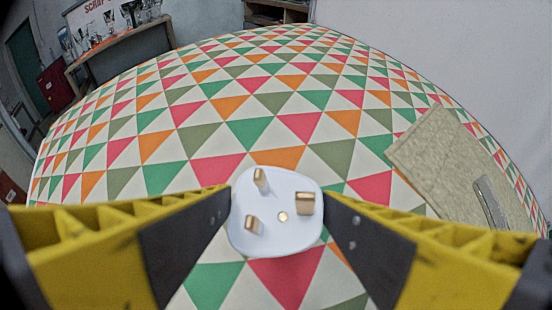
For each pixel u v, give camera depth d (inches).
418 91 14.04
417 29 14.81
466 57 11.36
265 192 3.55
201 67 13.31
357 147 8.64
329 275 4.87
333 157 8.13
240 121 9.24
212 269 4.71
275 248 2.96
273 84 11.79
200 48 16.49
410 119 10.75
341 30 23.80
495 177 7.49
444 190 6.91
